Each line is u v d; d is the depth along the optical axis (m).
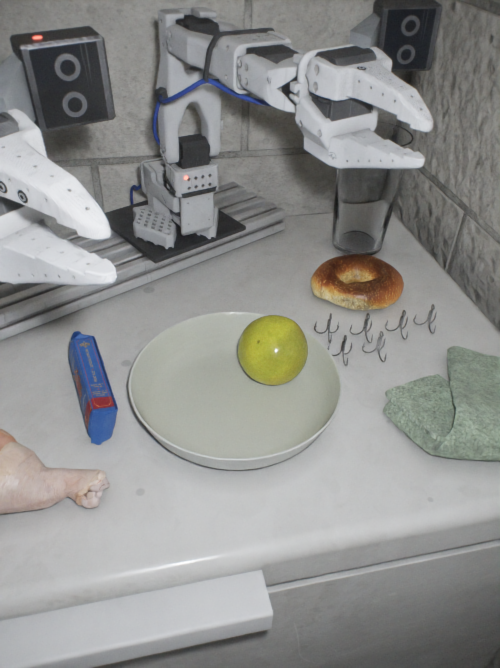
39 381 0.555
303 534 0.438
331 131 0.367
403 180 0.916
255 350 0.522
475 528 0.469
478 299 0.754
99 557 0.417
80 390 0.511
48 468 0.441
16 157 0.223
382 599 0.525
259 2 0.755
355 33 0.371
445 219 0.810
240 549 0.427
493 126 0.685
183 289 0.683
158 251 0.676
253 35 0.448
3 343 0.597
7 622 0.398
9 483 0.414
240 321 0.588
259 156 0.891
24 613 0.399
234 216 0.763
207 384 0.554
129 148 0.837
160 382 0.548
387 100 0.325
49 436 0.503
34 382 0.554
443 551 0.501
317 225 0.818
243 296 0.676
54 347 0.594
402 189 0.923
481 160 0.715
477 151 0.721
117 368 0.573
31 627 0.396
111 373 0.567
